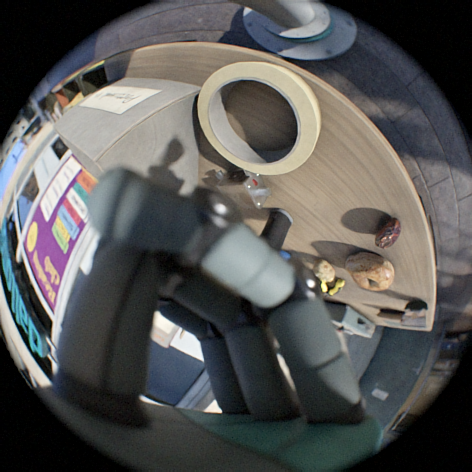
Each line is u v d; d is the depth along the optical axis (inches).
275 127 3.91
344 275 10.09
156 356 115.40
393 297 7.46
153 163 4.35
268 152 4.93
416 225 2.80
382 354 41.61
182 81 3.07
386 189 3.09
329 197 5.25
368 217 4.59
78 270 34.59
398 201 2.97
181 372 108.41
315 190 5.43
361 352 45.26
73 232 35.65
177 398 67.18
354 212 4.96
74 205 37.17
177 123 3.84
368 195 3.85
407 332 33.87
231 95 3.33
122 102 2.31
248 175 5.96
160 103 2.66
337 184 4.48
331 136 3.10
